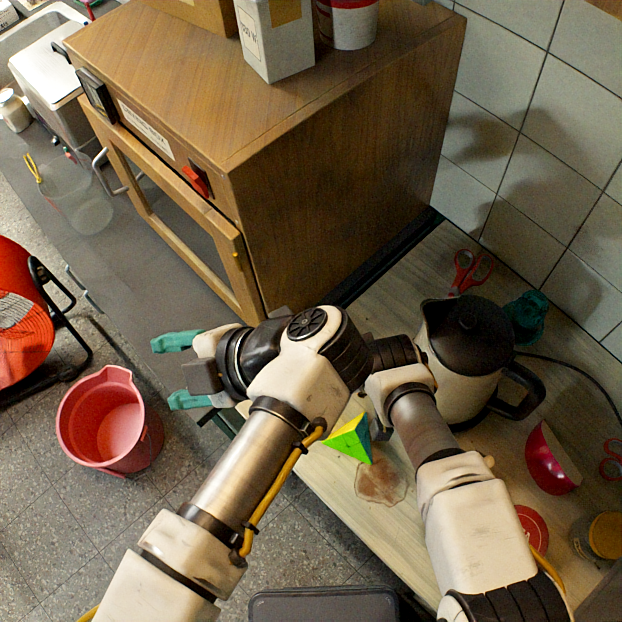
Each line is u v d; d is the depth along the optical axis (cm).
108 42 64.3
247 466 35.2
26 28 147.0
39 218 107.0
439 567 36.6
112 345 187.5
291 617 123.9
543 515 75.9
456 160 86.4
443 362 65.4
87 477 166.5
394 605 123.9
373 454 82.1
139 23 65.8
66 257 101.9
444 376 67.5
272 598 126.3
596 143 61.0
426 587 72.6
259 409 38.2
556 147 67.1
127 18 66.8
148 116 58.9
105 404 170.5
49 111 94.3
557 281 86.7
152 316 94.8
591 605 68.5
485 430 82.6
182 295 96.4
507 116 70.4
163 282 97.8
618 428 80.9
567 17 51.2
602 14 47.4
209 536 31.2
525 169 75.1
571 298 86.5
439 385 70.1
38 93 94.2
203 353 48.1
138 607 29.1
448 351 65.5
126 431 172.5
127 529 158.6
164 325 93.9
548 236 81.1
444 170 90.9
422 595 72.1
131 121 66.3
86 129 100.8
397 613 123.0
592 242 73.7
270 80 57.0
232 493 34.1
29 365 172.2
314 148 59.9
